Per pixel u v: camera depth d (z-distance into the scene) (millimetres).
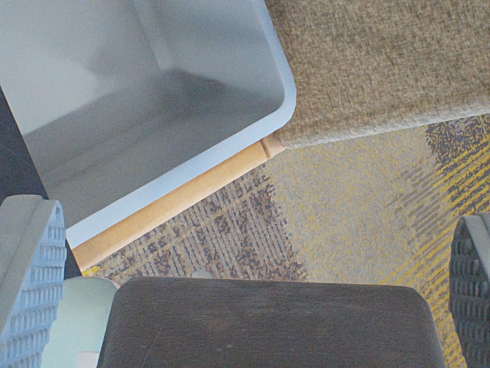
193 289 110
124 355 98
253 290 110
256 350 100
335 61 1187
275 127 1132
